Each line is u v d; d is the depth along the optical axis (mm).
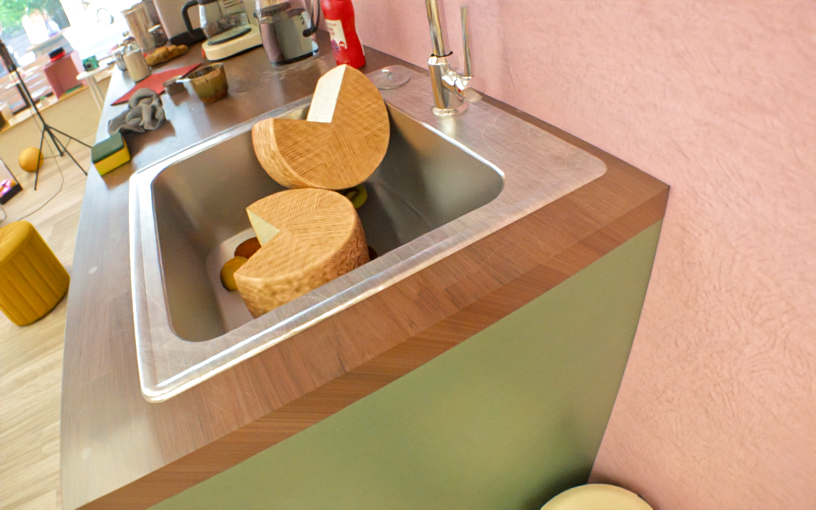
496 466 607
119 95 1143
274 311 401
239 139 724
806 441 391
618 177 467
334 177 670
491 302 388
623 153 487
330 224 593
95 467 306
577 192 459
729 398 484
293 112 746
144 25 1552
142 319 420
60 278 2011
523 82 582
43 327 1886
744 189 366
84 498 286
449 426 472
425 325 366
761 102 314
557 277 420
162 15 1320
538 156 515
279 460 364
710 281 449
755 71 306
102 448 319
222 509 364
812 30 247
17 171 3712
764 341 408
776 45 279
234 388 348
